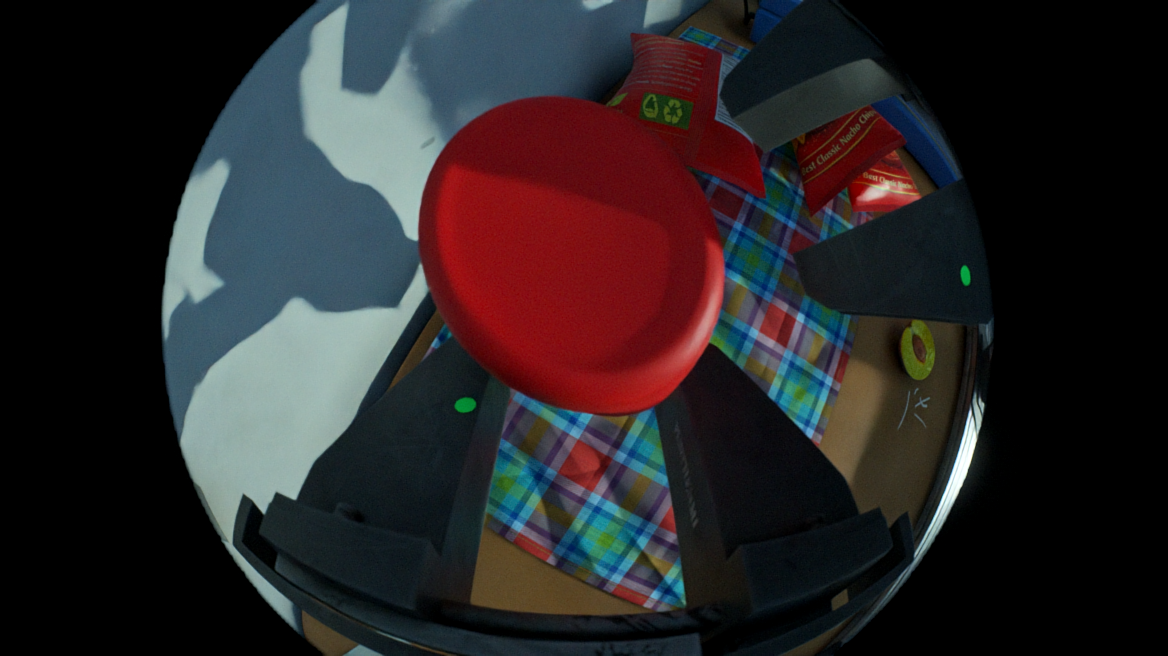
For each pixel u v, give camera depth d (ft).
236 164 0.260
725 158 0.764
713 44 1.155
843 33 0.167
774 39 0.237
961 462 0.516
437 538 0.174
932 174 0.938
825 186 0.817
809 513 0.185
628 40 1.050
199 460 0.281
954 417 0.700
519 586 0.692
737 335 0.826
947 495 0.499
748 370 0.803
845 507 0.183
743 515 0.192
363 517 0.166
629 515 0.729
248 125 0.239
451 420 0.257
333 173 0.457
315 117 0.358
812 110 0.265
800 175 0.950
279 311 0.475
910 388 0.760
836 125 0.668
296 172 0.385
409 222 0.702
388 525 0.176
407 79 0.472
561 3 0.643
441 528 0.181
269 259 0.412
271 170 0.336
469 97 0.638
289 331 0.515
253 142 0.271
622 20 0.921
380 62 0.397
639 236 0.208
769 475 0.217
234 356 0.393
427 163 0.653
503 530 0.727
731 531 0.183
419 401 0.271
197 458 0.274
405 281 0.791
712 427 0.259
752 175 0.759
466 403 0.272
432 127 0.604
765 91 0.258
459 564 0.195
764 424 0.260
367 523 0.173
